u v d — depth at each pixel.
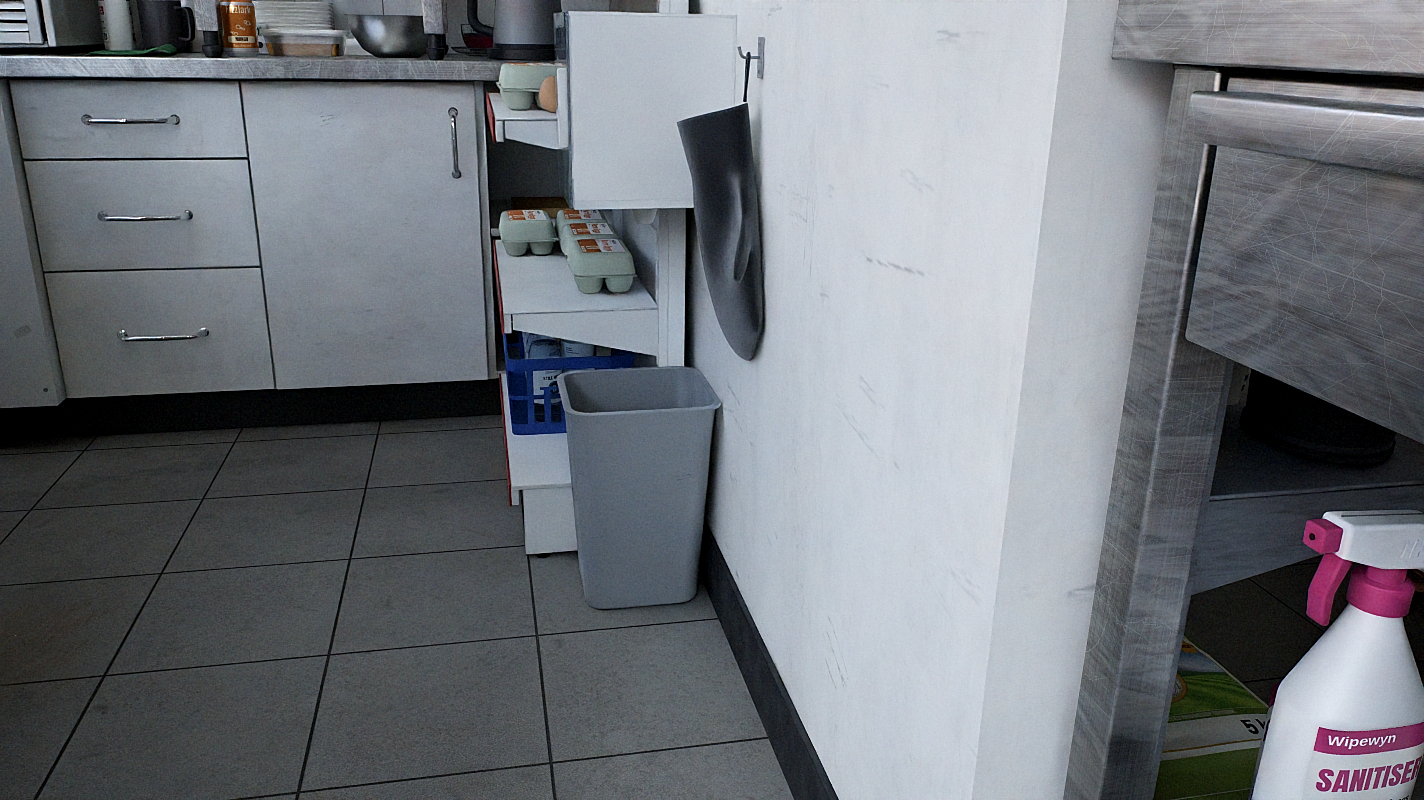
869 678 1.024
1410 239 0.451
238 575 1.772
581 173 1.426
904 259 0.888
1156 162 0.673
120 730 1.382
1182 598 0.681
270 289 2.276
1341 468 0.851
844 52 1.006
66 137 2.105
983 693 0.783
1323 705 0.662
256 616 1.651
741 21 1.381
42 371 2.198
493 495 2.089
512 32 2.262
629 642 1.600
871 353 0.975
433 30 2.168
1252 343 0.547
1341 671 0.660
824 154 1.079
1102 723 0.711
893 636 0.956
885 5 0.902
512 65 1.721
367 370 2.373
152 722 1.399
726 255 1.354
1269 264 0.533
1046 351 0.700
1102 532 0.756
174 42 2.293
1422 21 0.417
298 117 2.179
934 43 0.810
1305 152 0.461
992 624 0.763
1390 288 0.462
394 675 1.509
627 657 1.562
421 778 1.304
